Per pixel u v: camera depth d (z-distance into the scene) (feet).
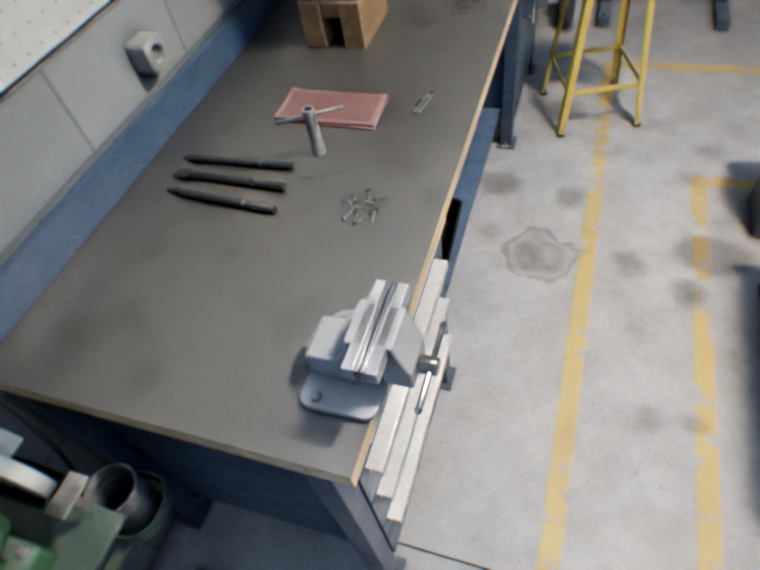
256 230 3.705
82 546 2.688
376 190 3.796
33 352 3.304
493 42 4.765
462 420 5.831
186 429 2.858
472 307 6.699
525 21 7.529
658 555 4.836
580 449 5.487
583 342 6.214
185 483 5.012
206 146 4.368
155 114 4.309
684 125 8.220
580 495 5.222
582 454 5.454
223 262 3.561
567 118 8.181
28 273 3.482
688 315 6.253
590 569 4.837
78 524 2.758
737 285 6.412
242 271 3.491
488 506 5.268
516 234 7.327
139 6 4.078
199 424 2.866
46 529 2.763
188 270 3.557
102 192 3.937
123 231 3.871
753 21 9.644
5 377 3.216
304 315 3.214
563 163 8.051
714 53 9.219
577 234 7.193
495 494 5.327
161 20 4.308
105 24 3.819
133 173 4.189
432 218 3.563
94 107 3.842
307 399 2.822
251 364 3.053
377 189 3.801
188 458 4.148
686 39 9.570
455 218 6.602
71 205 3.706
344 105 4.418
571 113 8.732
